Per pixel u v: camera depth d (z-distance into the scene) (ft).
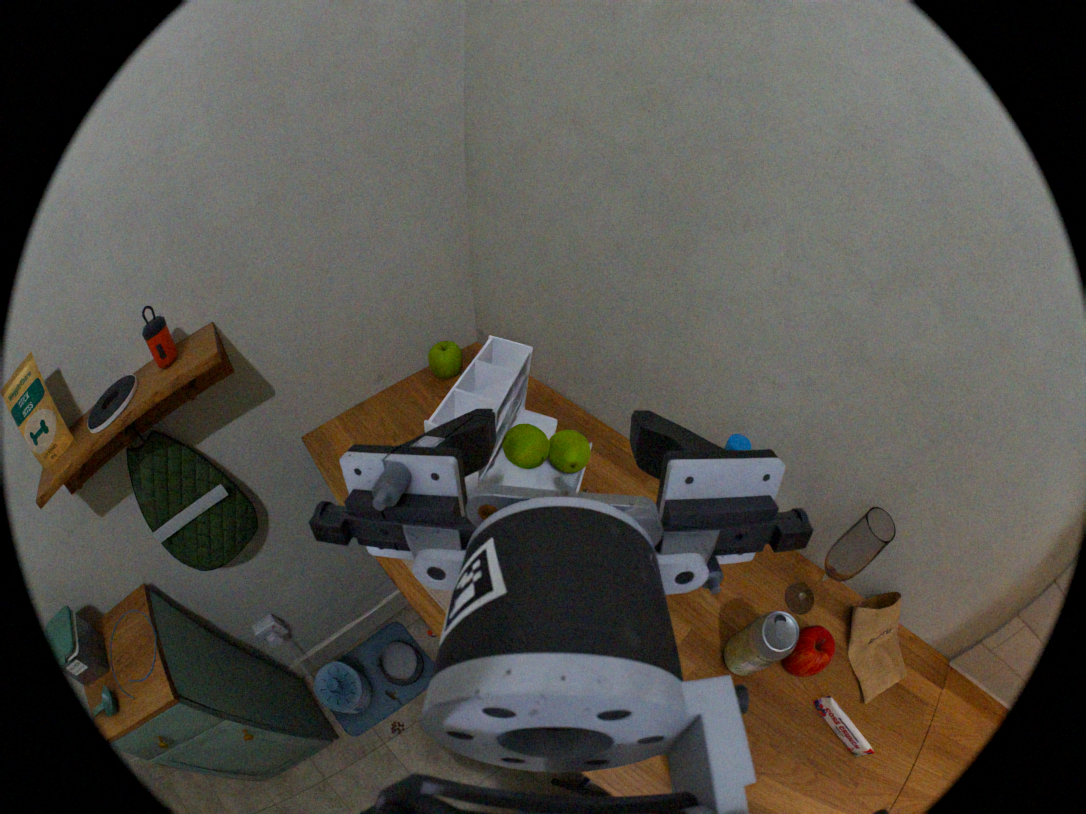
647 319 1.903
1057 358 0.416
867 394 1.226
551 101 1.556
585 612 0.217
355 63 1.310
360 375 2.513
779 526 0.381
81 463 0.817
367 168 1.783
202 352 1.323
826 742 1.002
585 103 1.451
